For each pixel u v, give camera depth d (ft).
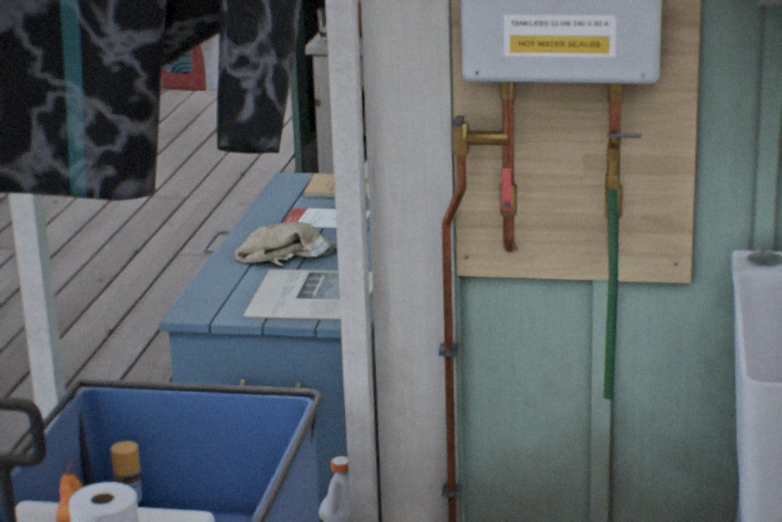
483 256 10.265
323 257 12.920
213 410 10.722
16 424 14.245
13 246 18.640
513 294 10.375
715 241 10.021
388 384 10.701
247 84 6.732
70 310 16.730
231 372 11.860
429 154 10.070
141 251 18.351
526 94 9.834
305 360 11.722
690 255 10.033
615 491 10.768
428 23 9.768
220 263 12.861
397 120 10.024
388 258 10.372
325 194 14.352
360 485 10.774
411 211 10.228
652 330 10.306
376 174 10.177
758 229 9.907
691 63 9.597
